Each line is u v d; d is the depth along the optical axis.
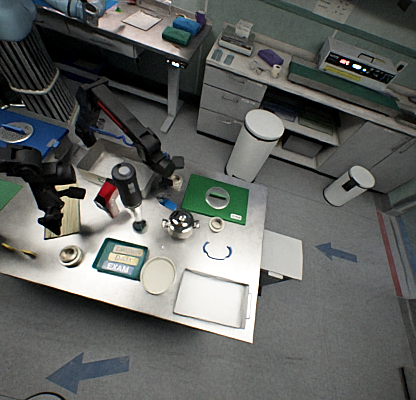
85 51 2.506
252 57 1.826
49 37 2.467
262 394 1.330
